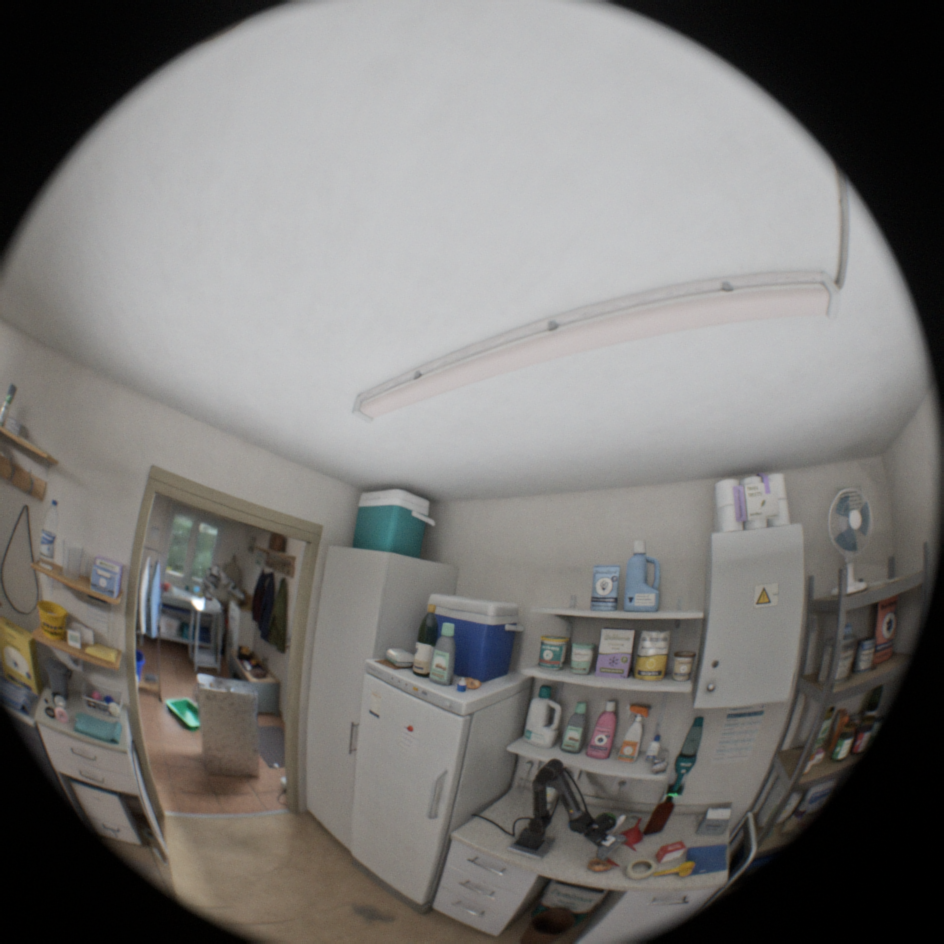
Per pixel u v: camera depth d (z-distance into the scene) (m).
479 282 0.509
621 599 1.209
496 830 0.716
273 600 3.246
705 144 0.132
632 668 1.056
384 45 0.096
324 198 0.346
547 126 0.209
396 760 0.944
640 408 0.776
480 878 0.521
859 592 0.311
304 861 0.690
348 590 1.548
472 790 0.860
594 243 0.377
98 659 0.563
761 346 0.414
